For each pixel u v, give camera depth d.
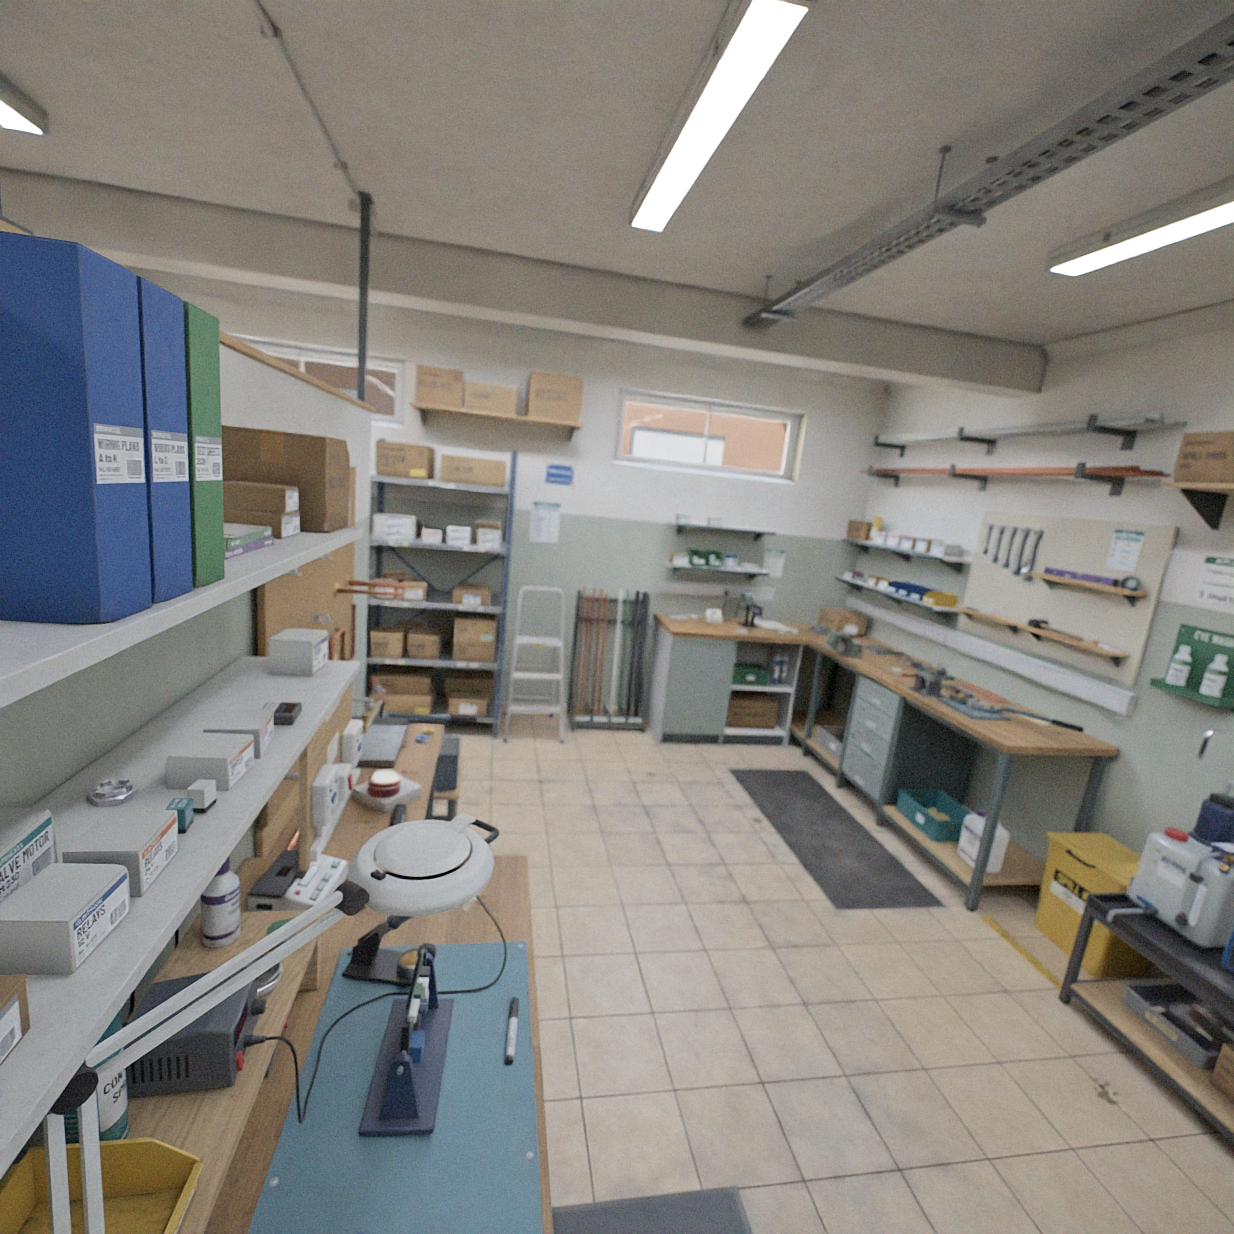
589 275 3.047
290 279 2.856
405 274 2.909
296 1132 0.953
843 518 5.207
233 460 1.217
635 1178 1.752
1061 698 3.344
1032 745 2.934
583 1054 2.113
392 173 2.261
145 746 0.999
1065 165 1.502
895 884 3.261
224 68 1.733
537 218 2.522
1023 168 1.534
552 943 2.601
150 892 0.682
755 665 5.023
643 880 3.080
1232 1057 2.076
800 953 2.695
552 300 3.042
